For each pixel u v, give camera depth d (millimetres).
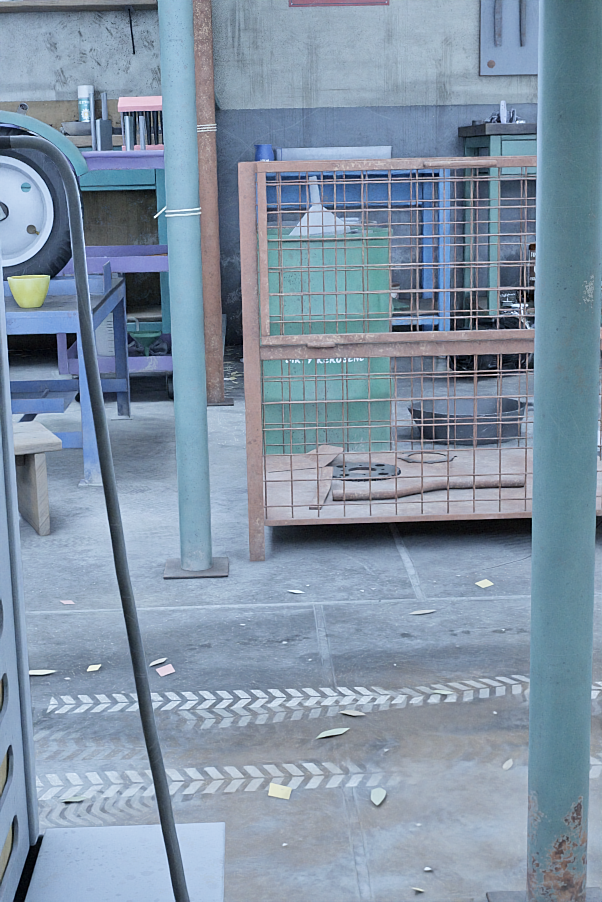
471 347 2607
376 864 1521
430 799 1671
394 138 5629
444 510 2704
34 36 5492
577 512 1274
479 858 1525
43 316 3237
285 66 5554
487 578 2534
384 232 3298
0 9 5337
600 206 1228
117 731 1891
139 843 905
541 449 1275
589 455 1268
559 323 1240
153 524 2961
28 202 3607
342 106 5595
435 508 2721
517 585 2489
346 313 3172
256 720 1918
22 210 3607
